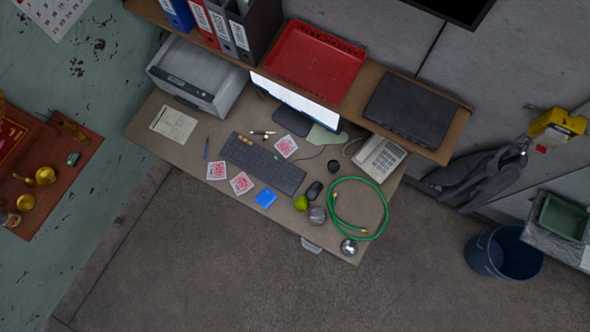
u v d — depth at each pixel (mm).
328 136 1949
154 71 1848
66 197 1940
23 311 2063
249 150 1917
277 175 1877
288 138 1945
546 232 1698
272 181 1873
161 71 1848
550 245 1682
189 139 1959
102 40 1664
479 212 2420
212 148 1944
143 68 2009
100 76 1755
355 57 1544
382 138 1845
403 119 1416
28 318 2133
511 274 2285
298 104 1789
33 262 1946
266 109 2002
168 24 1605
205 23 1409
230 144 1929
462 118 1470
